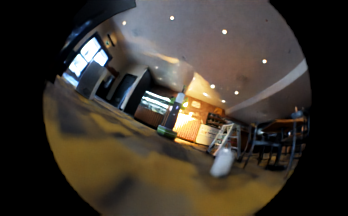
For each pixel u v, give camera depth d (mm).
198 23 1424
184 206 121
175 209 99
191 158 904
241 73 2306
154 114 2920
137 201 94
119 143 507
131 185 169
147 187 203
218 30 1388
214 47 1984
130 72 4039
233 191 182
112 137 521
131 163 345
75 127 186
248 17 516
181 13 1241
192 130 2821
